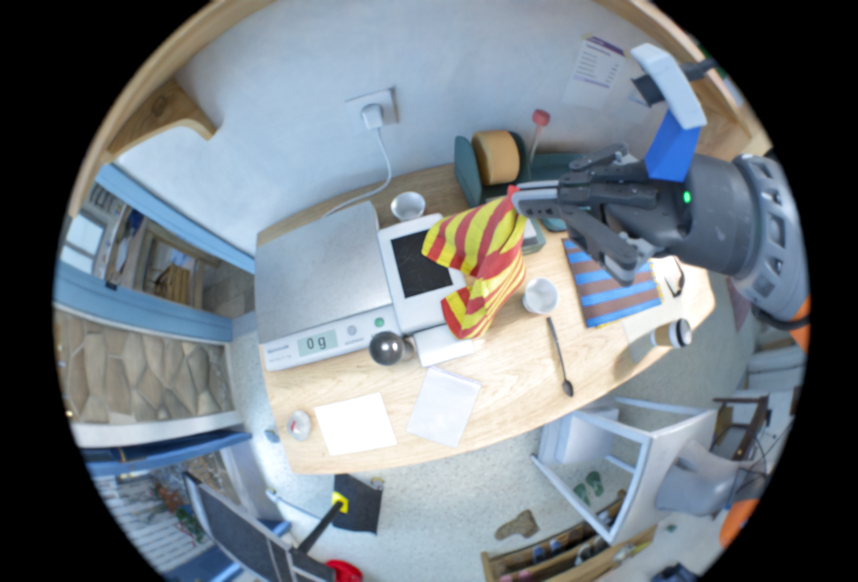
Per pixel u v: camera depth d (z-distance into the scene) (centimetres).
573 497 56.9
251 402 118.7
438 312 35.4
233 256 53.3
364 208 42.0
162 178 18.2
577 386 38.9
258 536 38.3
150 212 21.0
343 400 40.7
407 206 45.7
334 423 39.8
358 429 39.4
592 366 39.4
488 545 93.8
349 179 47.6
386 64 22.5
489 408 39.2
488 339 41.7
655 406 64.0
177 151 16.6
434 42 19.6
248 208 41.7
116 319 33.1
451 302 35.0
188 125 12.9
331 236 41.2
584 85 26.8
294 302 39.1
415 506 103.3
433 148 45.3
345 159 41.3
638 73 17.1
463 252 34.7
